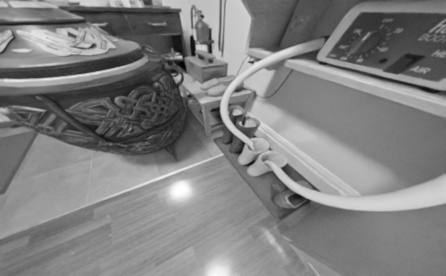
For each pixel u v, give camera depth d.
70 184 0.736
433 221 0.308
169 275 0.489
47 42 0.298
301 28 0.365
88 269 0.497
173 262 0.514
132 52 0.395
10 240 0.556
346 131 0.488
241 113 0.661
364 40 0.220
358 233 0.380
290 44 0.416
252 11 0.354
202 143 0.979
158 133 0.568
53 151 0.904
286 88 0.617
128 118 0.420
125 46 0.405
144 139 0.546
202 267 0.506
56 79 0.305
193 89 0.773
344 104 0.453
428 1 0.175
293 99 0.614
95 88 0.320
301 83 0.545
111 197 0.689
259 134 0.991
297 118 0.646
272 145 0.915
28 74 0.287
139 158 0.871
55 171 0.793
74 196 0.689
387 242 0.312
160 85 0.456
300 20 0.358
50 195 0.691
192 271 0.497
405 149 0.379
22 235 0.569
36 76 0.295
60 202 0.667
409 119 0.346
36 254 0.525
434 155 0.339
